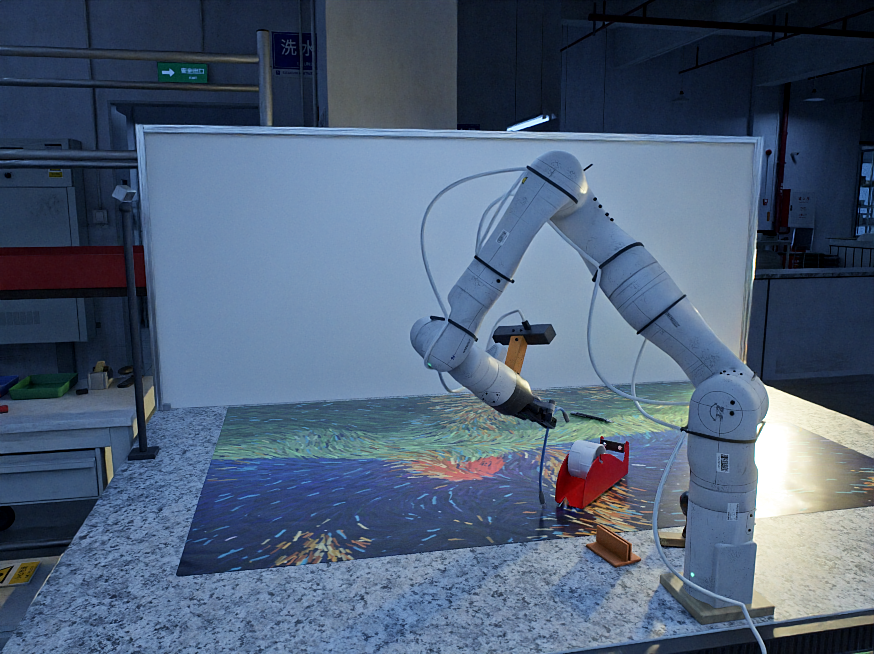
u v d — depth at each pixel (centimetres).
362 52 316.1
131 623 99.2
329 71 314.5
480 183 212.3
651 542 123.0
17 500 193.7
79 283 247.4
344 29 312.8
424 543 122.7
